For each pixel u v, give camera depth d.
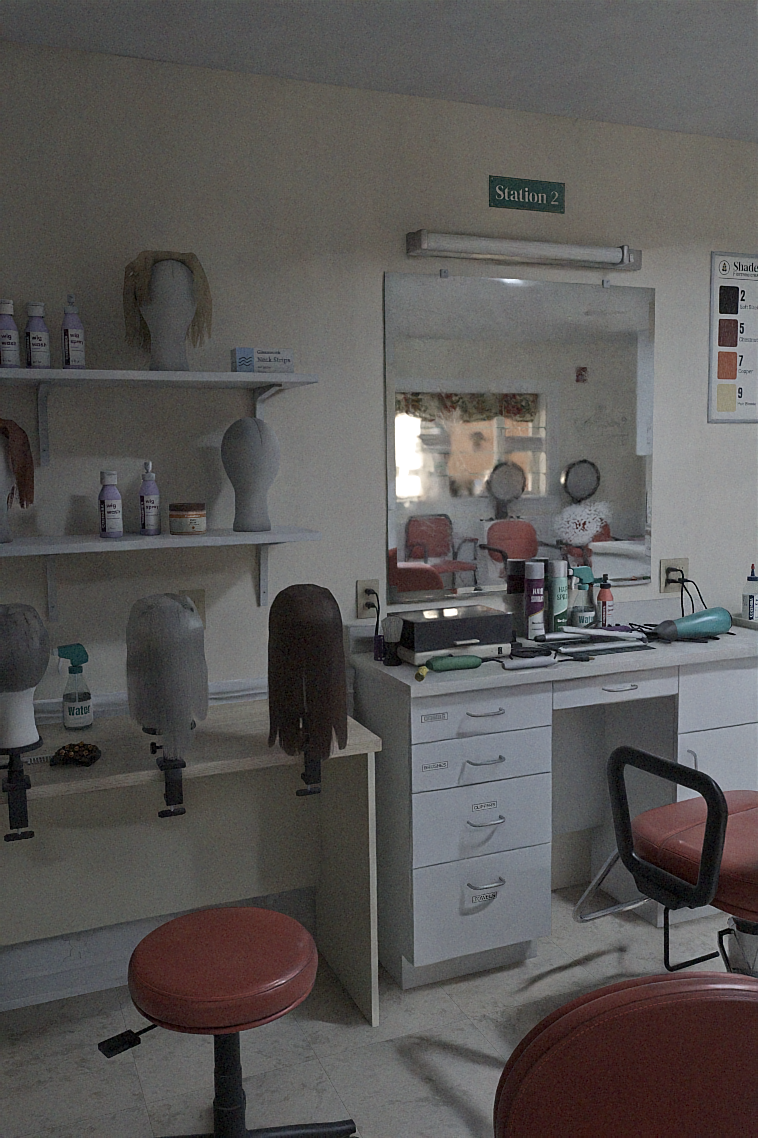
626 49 2.440
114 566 2.549
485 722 2.537
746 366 3.276
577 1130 0.952
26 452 2.266
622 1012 0.958
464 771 2.528
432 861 2.517
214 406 2.608
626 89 2.712
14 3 2.143
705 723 2.821
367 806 2.383
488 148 2.839
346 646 2.823
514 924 2.635
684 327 3.168
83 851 2.491
